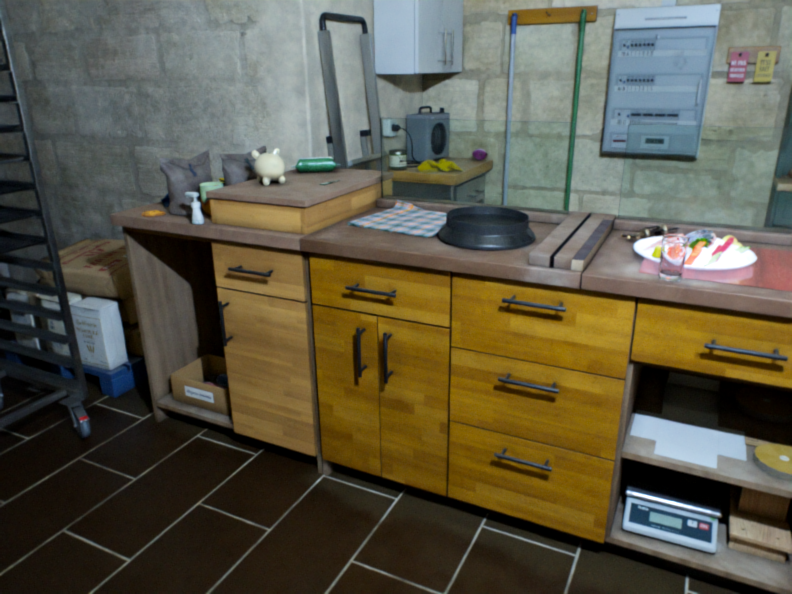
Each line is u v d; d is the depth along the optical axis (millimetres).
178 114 2898
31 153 2132
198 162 2283
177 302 2595
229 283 2130
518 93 3286
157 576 1811
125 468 2305
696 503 1796
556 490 1806
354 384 2023
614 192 3230
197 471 2282
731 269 1553
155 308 2492
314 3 2500
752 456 1673
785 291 1405
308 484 2202
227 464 2320
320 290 1961
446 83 3444
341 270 1899
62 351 2901
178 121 2912
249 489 2180
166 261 2508
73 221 3488
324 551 1896
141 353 2922
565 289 1598
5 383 2948
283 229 1974
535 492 1841
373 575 1804
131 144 3099
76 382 2450
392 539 1940
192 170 2234
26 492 2181
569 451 1745
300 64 2519
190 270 2635
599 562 1840
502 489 1892
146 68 2890
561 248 1649
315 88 2592
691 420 1844
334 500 2119
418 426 1960
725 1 2757
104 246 3101
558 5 3061
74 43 3048
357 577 1798
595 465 1723
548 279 1584
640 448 1715
